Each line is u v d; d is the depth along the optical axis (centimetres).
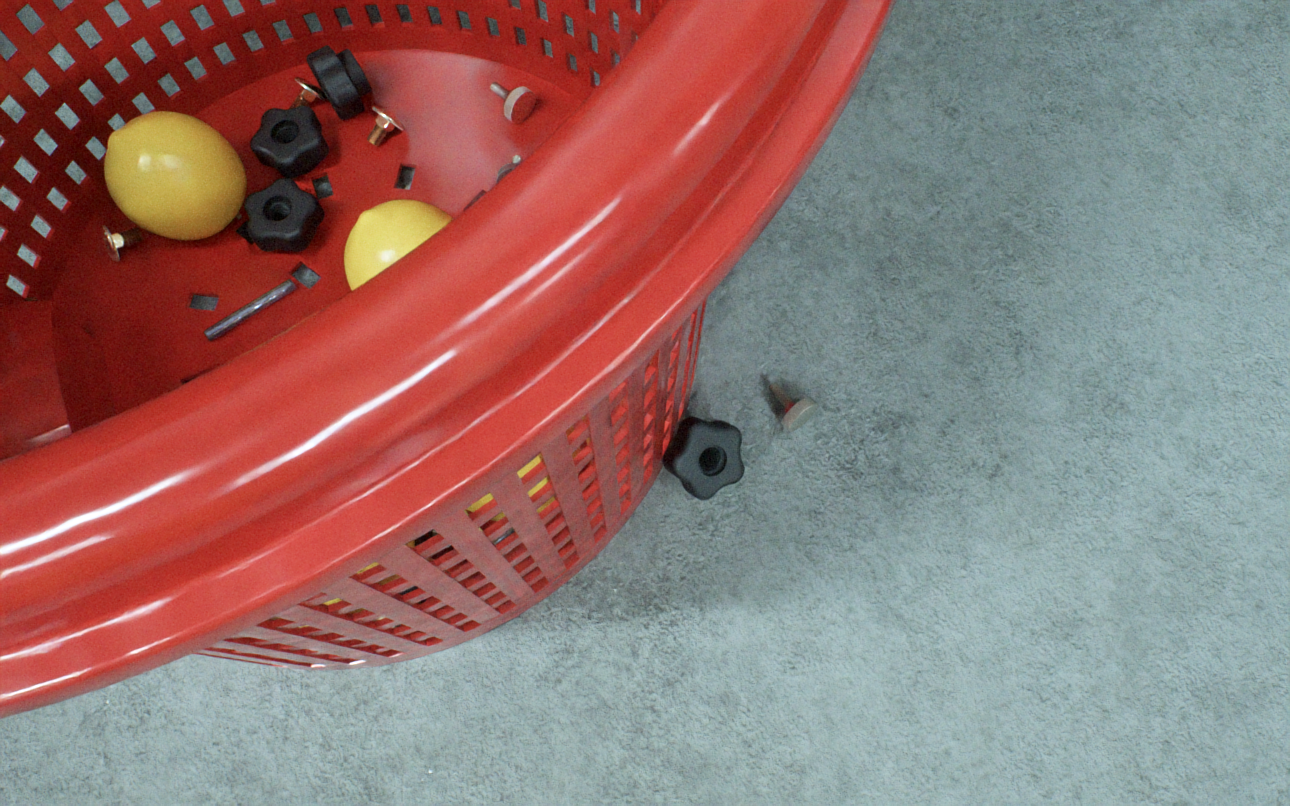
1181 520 53.4
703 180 20.6
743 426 56.2
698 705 51.1
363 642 44.8
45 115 56.6
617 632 52.5
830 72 22.7
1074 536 53.3
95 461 17.8
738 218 21.5
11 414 51.1
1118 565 52.7
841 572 53.1
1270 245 58.8
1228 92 62.6
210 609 19.0
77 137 58.8
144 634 18.9
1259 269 58.3
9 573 17.4
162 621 18.9
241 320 58.3
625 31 54.7
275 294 58.6
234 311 58.9
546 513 40.9
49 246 59.2
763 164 21.9
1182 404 55.7
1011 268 59.0
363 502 19.6
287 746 51.2
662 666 51.8
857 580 53.0
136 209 55.9
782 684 51.3
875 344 57.6
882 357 57.3
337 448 18.3
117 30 57.4
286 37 67.0
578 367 20.4
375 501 19.6
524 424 20.0
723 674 51.6
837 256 59.7
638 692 51.4
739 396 56.8
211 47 61.5
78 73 57.1
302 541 19.4
